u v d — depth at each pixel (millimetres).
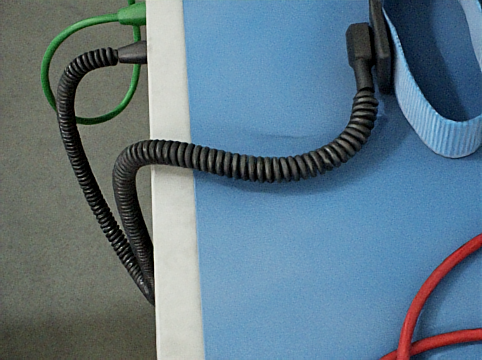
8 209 1466
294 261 324
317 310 314
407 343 297
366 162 343
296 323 312
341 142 336
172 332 317
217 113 363
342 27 380
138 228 401
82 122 542
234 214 337
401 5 383
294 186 341
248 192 342
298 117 358
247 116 360
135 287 1370
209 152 337
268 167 332
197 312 320
